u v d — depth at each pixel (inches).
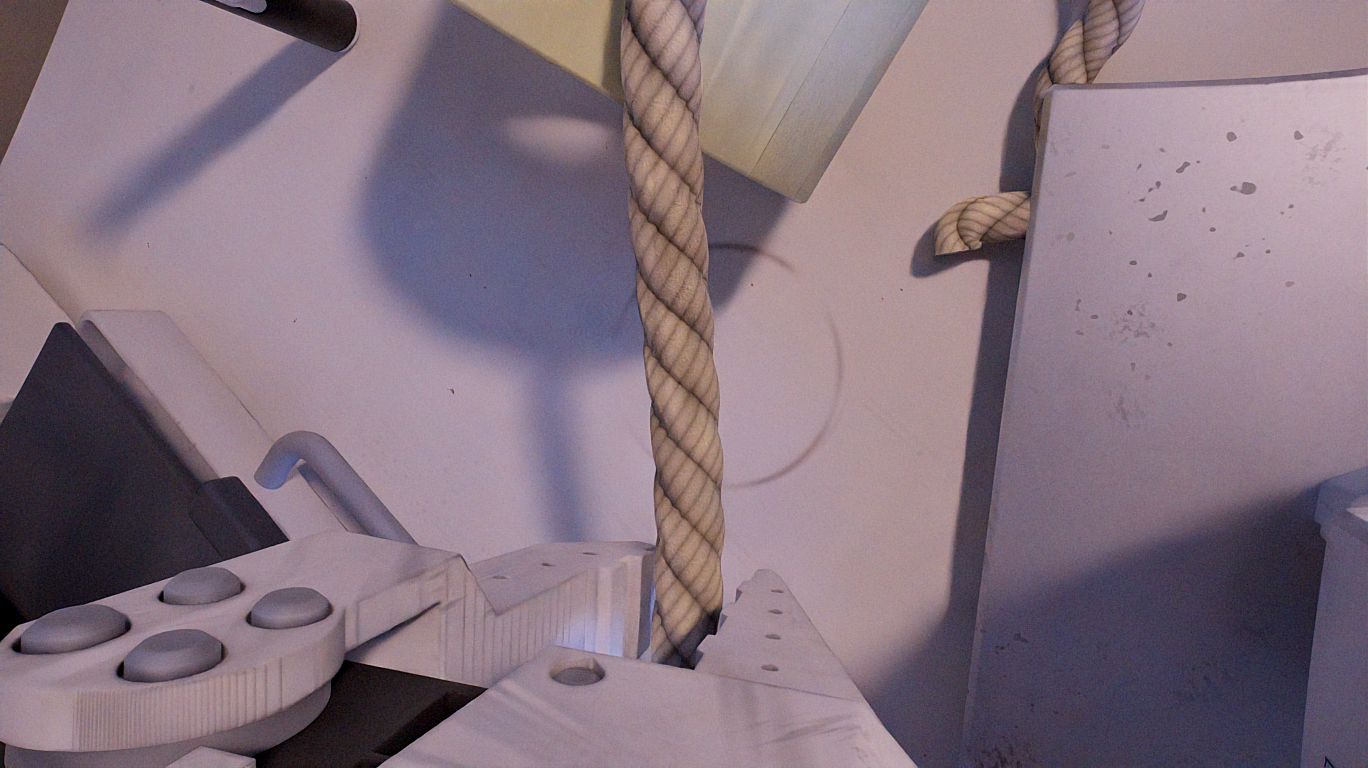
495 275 9.25
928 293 7.46
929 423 7.55
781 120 5.08
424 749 2.16
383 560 3.18
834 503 7.96
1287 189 5.99
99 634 2.38
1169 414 6.39
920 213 7.43
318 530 9.35
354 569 3.07
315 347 10.37
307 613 2.58
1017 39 7.02
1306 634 6.18
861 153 7.59
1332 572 4.84
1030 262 6.67
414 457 9.91
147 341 9.91
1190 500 6.38
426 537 9.94
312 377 10.43
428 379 9.74
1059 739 6.89
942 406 7.50
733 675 3.30
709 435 4.49
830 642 8.09
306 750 2.41
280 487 9.48
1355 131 5.84
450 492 9.75
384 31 9.55
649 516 8.75
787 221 7.91
